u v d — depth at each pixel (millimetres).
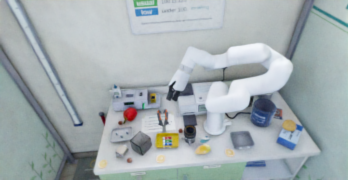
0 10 1058
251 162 1347
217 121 1101
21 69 1292
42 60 1236
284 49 1326
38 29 1135
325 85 1038
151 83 1433
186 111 1249
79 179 1779
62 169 1865
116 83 1413
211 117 1097
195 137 1136
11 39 1162
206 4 1100
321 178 1121
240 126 1192
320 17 1033
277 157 1050
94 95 1469
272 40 1277
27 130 1348
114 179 1125
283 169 1317
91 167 1861
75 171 1839
